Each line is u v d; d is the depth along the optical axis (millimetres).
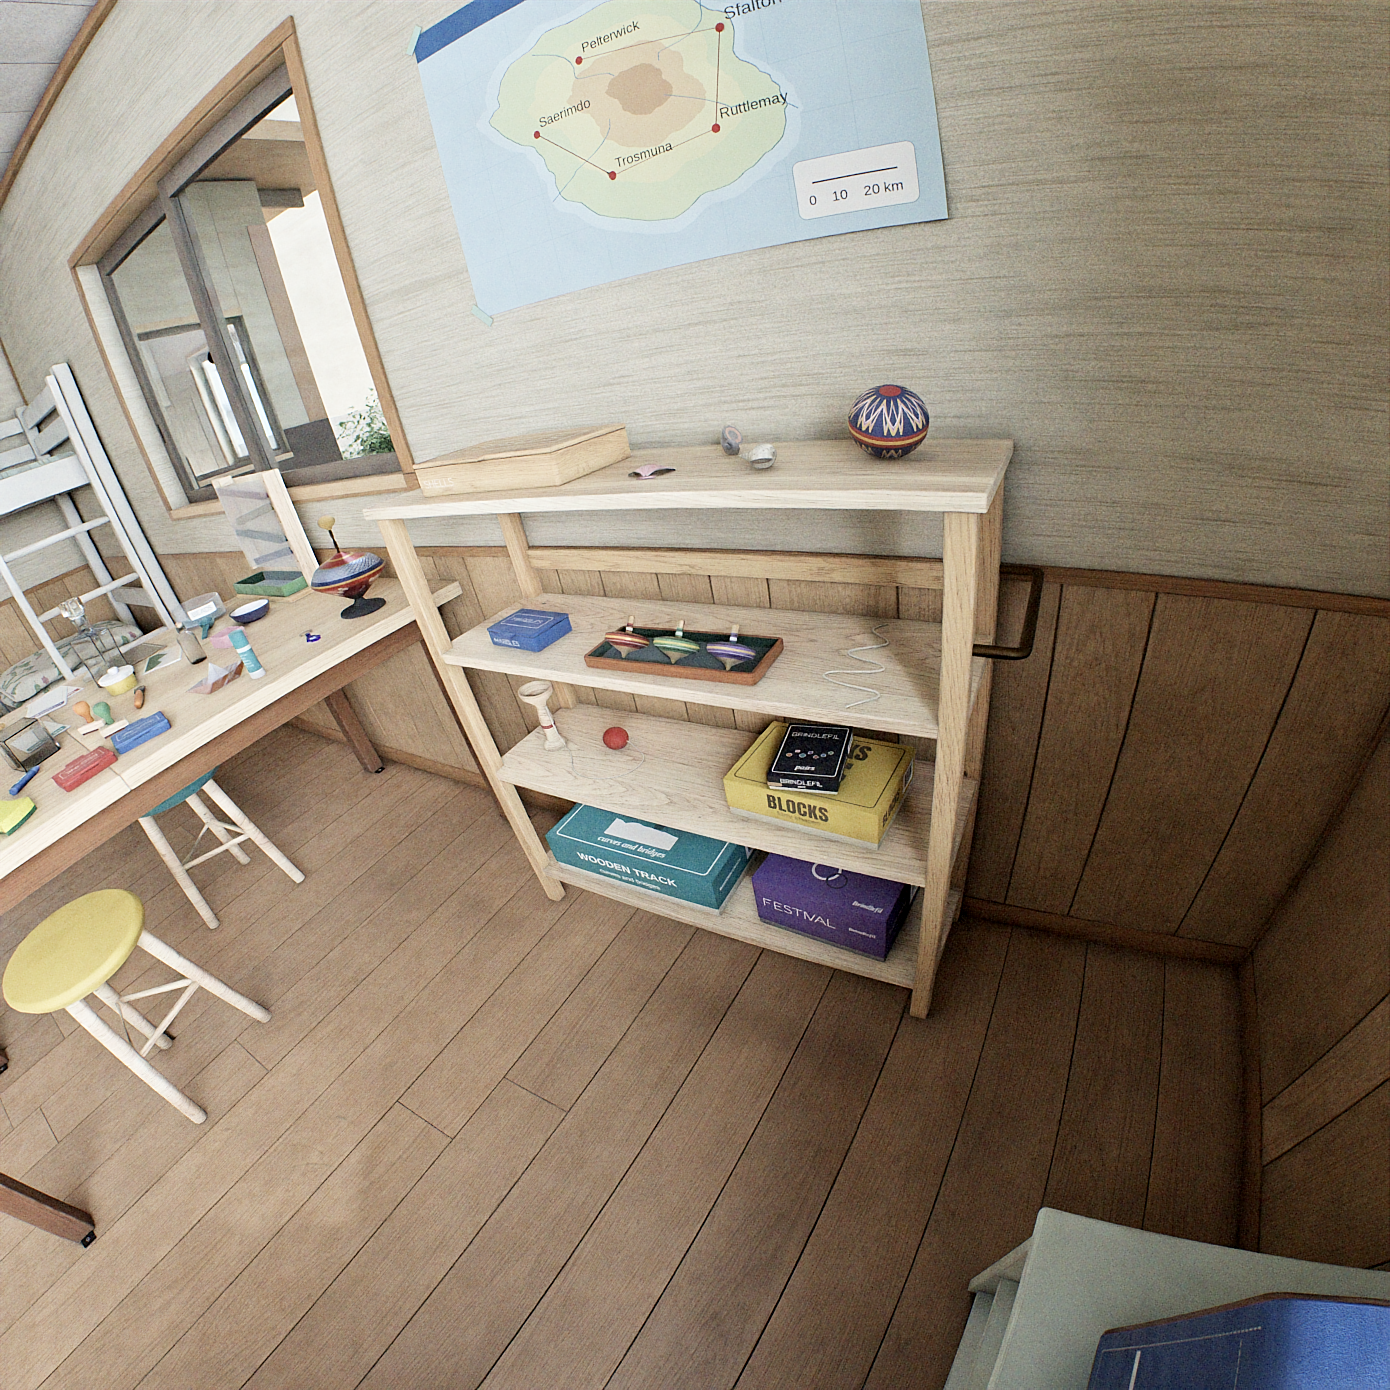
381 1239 794
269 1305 679
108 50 907
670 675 892
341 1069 1091
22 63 886
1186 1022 952
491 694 1581
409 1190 873
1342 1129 522
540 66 682
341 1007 1229
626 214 778
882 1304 668
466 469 855
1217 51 402
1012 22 468
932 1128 894
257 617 1387
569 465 816
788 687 831
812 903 1072
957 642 641
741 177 691
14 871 725
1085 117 501
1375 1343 128
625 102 679
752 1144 916
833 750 978
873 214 657
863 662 862
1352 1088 537
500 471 833
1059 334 651
